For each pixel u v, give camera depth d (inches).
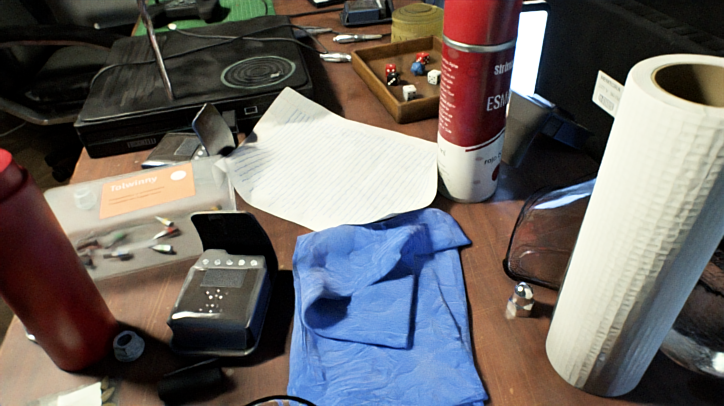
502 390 13.54
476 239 18.28
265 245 16.96
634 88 8.87
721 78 9.32
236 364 14.78
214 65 27.52
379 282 16.36
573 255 12.31
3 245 11.70
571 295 12.29
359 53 30.32
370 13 35.98
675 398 12.98
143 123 24.06
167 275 17.90
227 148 22.67
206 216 15.69
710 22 22.81
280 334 15.54
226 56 28.43
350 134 24.62
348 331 15.05
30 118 56.95
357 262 17.12
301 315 15.23
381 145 23.46
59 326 13.67
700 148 8.21
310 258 16.69
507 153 21.79
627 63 26.29
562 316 12.95
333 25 37.34
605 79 28.31
